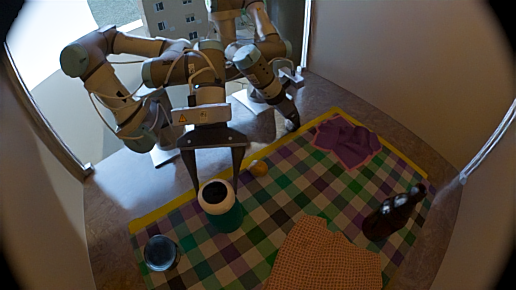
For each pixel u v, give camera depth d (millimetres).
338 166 516
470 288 119
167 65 288
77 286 215
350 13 574
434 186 434
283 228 406
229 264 353
